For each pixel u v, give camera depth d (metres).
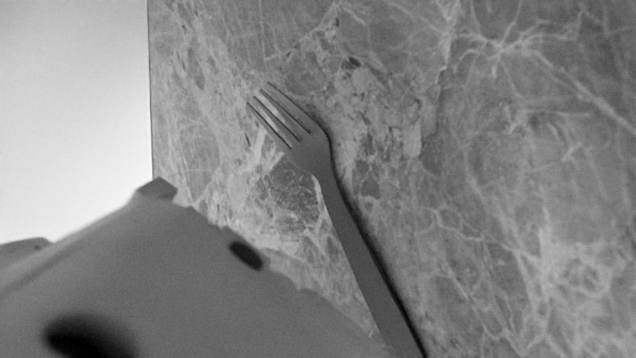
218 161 0.305
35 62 0.293
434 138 0.212
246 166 0.289
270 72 0.278
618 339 0.167
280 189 0.270
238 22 0.296
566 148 0.179
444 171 0.209
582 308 0.174
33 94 0.291
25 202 0.281
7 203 0.274
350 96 0.241
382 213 0.228
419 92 0.217
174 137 0.336
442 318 0.208
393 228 0.224
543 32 0.185
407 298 0.219
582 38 0.176
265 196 0.278
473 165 0.201
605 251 0.170
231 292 0.050
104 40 0.331
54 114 0.299
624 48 0.168
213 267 0.053
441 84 0.211
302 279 0.258
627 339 0.165
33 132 0.288
